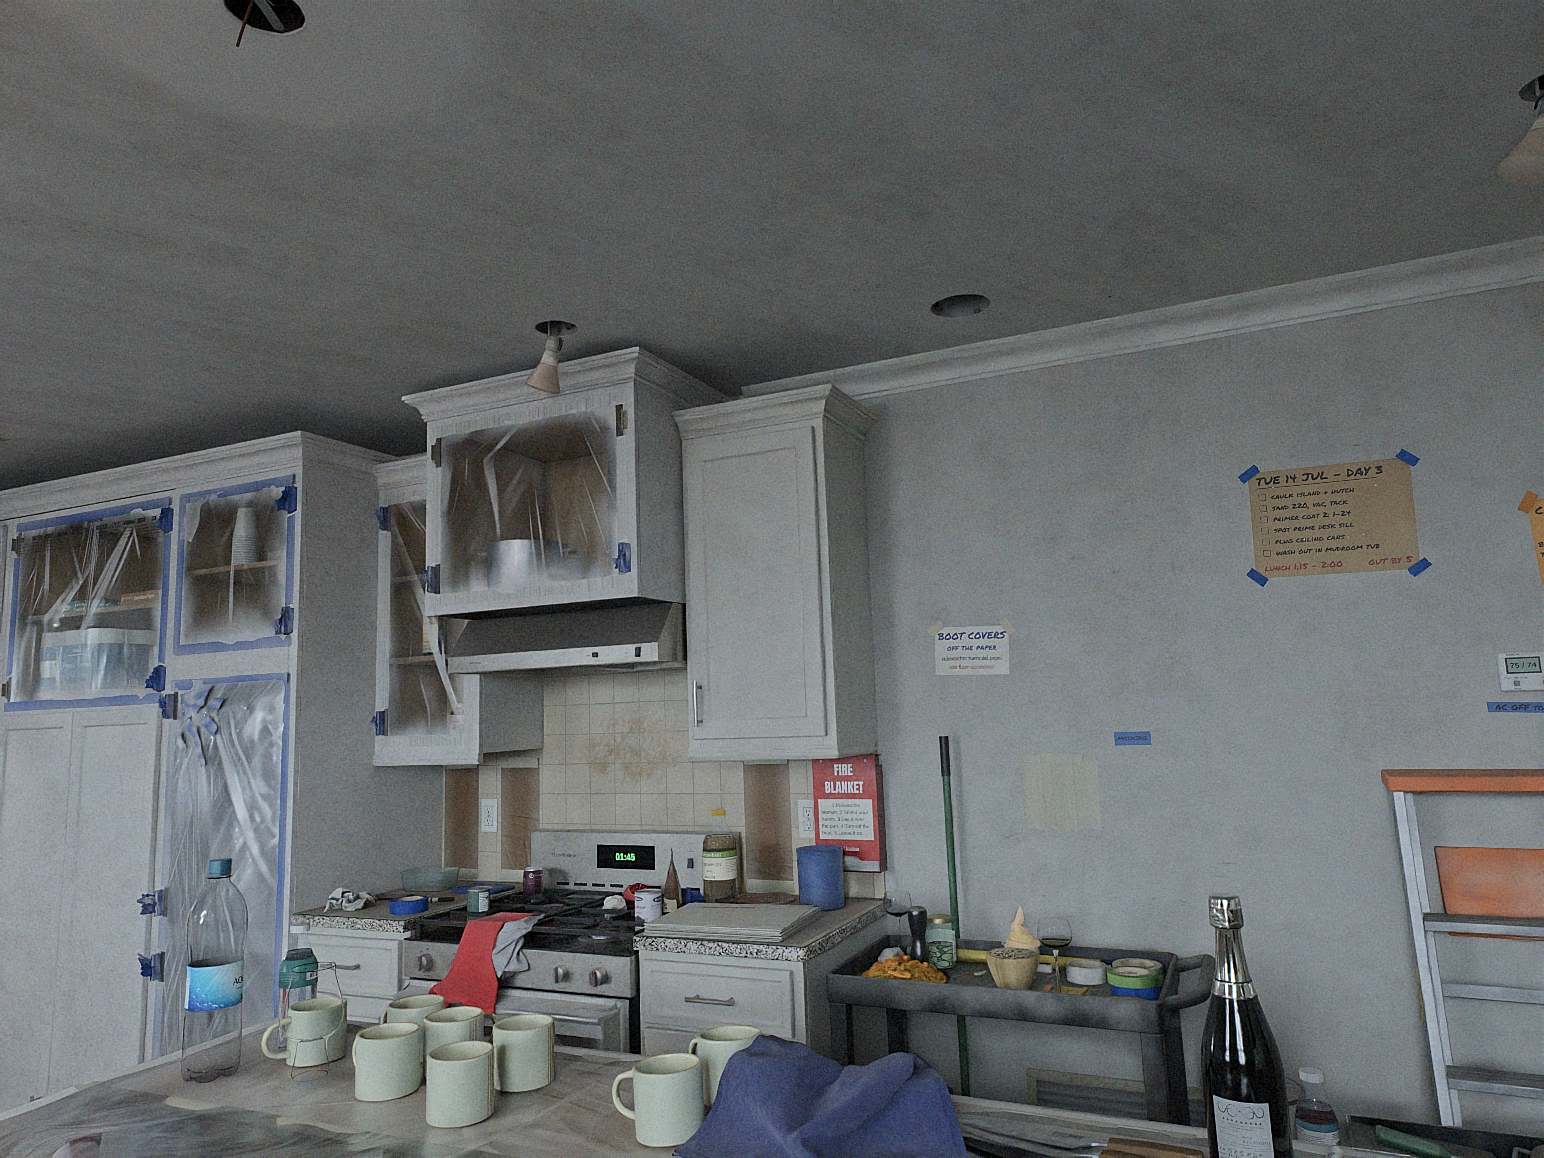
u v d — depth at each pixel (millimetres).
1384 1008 2454
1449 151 2032
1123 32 1629
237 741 3196
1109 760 2775
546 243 2268
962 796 2934
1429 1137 2155
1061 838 2806
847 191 2088
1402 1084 2424
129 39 1566
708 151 1922
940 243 2338
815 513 2844
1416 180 2141
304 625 3259
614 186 2036
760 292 2572
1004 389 3013
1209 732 2678
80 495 3763
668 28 1577
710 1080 1452
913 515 3090
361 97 1723
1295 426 2672
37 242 2194
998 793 2891
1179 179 2094
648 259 2364
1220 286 2646
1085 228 2292
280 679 3242
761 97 1760
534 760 3569
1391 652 2526
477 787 3667
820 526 2854
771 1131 1287
